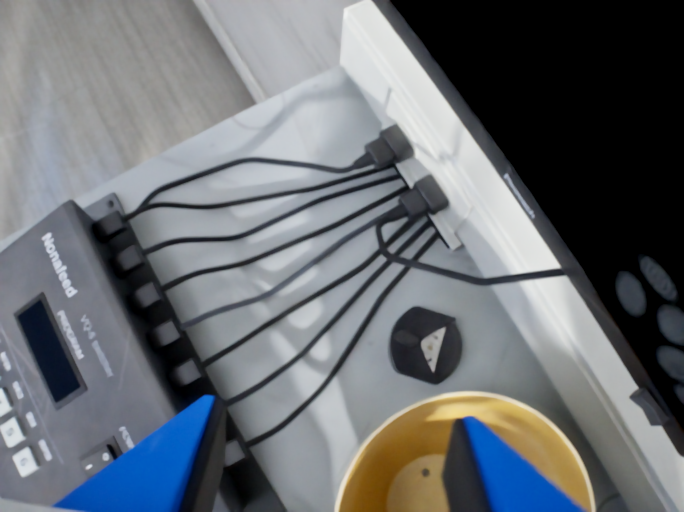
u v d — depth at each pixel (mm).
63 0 1500
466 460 94
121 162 1380
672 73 174
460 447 99
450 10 272
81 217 473
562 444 407
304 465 502
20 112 1404
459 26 273
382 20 520
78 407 447
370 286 547
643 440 431
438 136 492
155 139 1399
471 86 293
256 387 478
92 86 1431
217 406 102
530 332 512
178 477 79
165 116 1417
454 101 319
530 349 538
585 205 255
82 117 1407
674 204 203
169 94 1434
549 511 79
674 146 189
